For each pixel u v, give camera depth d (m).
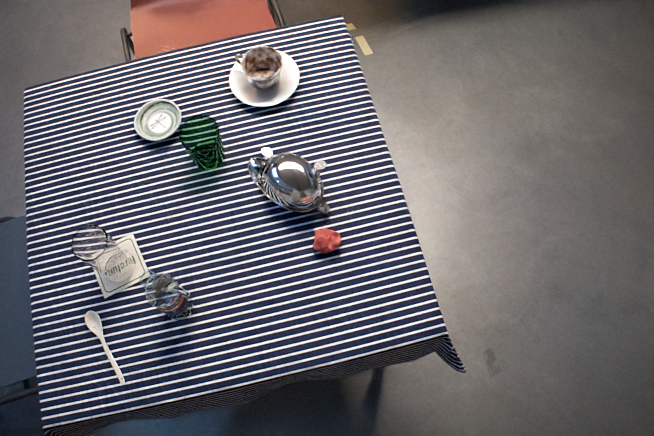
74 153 1.079
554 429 1.572
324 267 0.992
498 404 1.603
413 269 0.990
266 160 1.067
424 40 2.083
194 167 1.065
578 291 1.725
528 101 1.983
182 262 0.995
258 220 1.025
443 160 1.896
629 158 1.899
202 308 0.965
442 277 1.747
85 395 0.909
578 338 1.670
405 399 1.612
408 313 0.961
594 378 1.624
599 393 1.607
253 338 0.946
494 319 1.696
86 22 2.137
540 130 1.939
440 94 1.993
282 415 1.597
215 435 1.576
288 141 1.084
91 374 0.922
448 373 1.638
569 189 1.855
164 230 1.019
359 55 2.057
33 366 1.200
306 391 1.623
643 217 1.816
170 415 1.004
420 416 1.594
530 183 1.863
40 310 0.963
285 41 1.173
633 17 2.139
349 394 1.619
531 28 2.109
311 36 1.178
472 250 1.778
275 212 1.030
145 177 1.058
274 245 1.007
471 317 1.699
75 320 0.957
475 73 2.027
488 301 1.717
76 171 1.064
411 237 1.011
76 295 0.973
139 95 1.127
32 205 1.039
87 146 1.084
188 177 1.057
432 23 2.114
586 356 1.649
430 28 2.105
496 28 2.107
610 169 1.883
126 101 1.122
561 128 1.942
